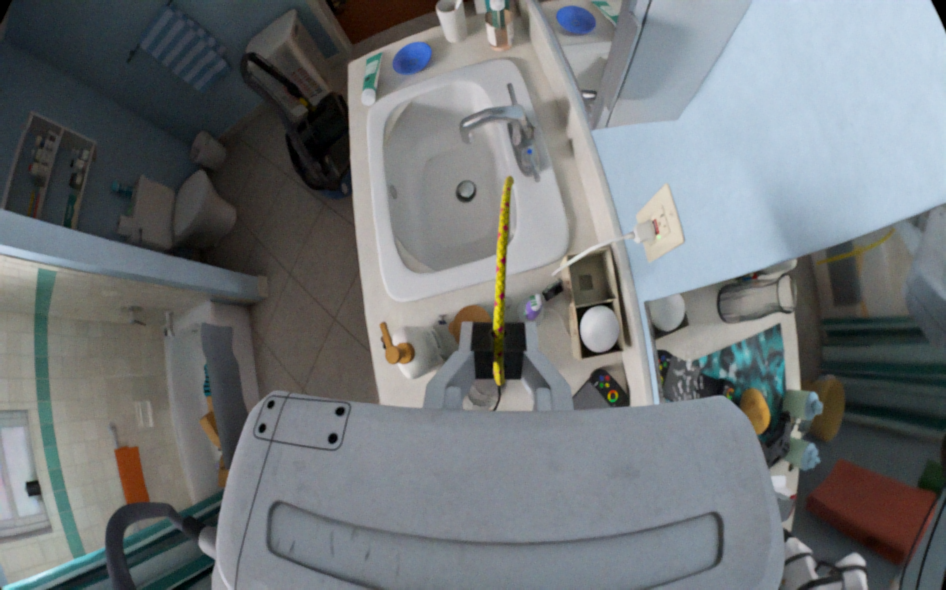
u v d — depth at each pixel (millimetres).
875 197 55
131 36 638
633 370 524
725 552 53
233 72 1437
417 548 70
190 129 1639
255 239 1792
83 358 758
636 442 83
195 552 776
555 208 617
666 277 374
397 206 731
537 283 624
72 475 483
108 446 820
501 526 72
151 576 495
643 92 213
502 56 677
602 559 63
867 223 65
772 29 90
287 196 1766
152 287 945
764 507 53
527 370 126
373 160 695
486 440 89
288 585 57
